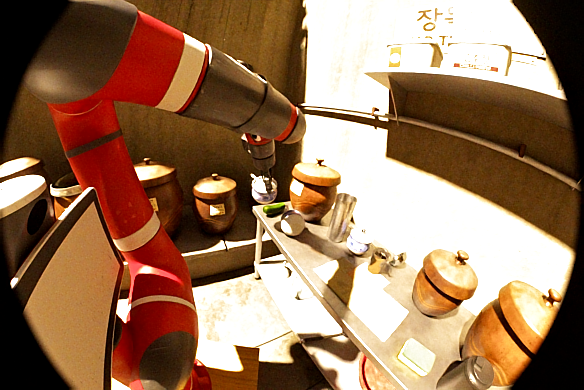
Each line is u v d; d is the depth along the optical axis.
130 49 0.081
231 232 1.206
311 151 1.271
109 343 0.112
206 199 0.987
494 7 0.191
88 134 0.157
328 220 0.930
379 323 0.404
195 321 0.239
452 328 0.354
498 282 0.350
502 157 0.349
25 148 0.462
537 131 0.226
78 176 0.162
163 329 0.180
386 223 0.809
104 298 0.140
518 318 0.143
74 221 0.115
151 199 0.780
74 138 0.142
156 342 0.162
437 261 0.403
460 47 0.292
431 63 0.400
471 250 0.459
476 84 0.294
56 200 0.481
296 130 0.342
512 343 0.131
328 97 1.053
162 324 0.184
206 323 0.792
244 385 0.334
